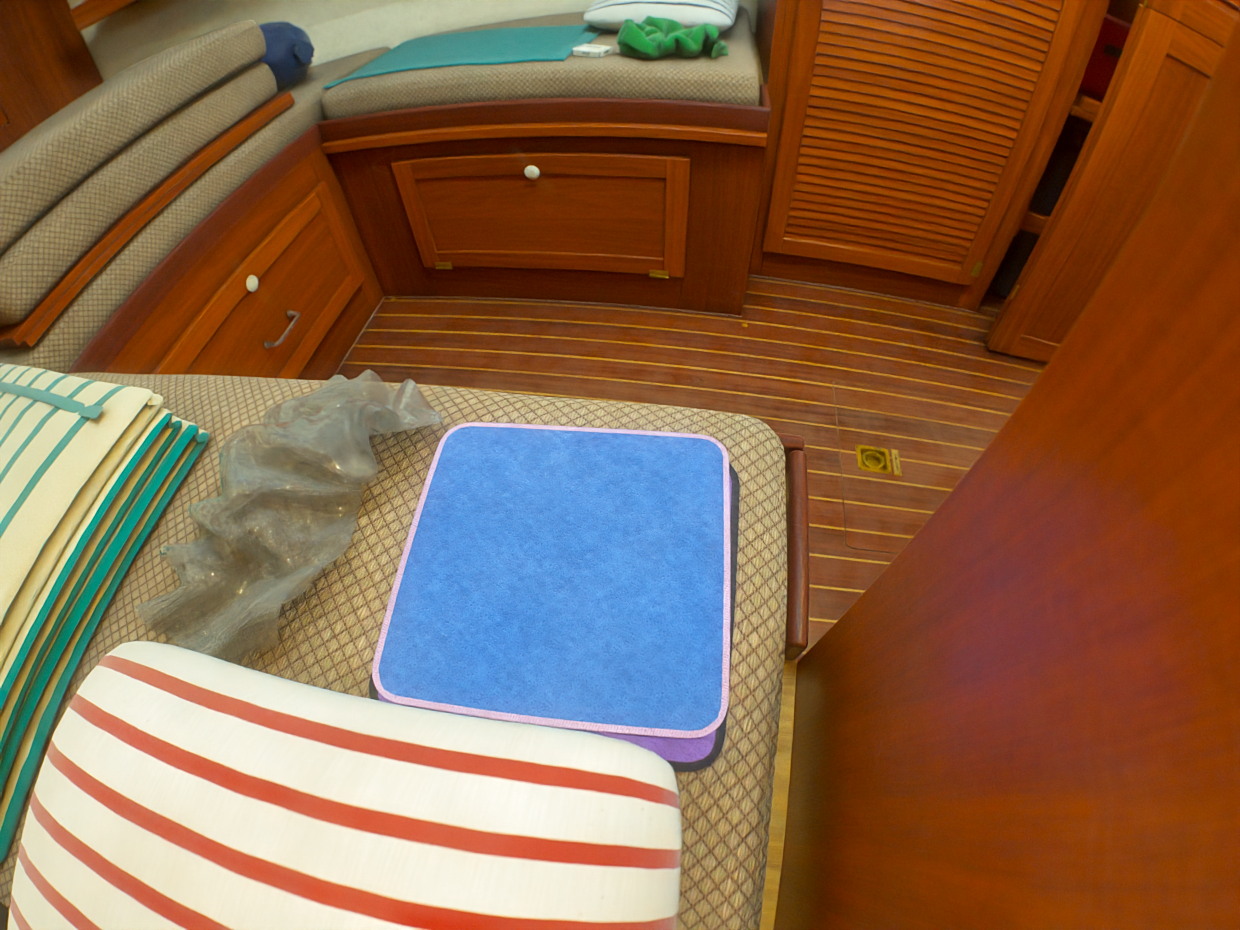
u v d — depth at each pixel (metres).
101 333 0.633
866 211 1.180
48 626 0.271
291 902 0.147
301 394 0.429
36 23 0.679
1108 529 0.100
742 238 1.144
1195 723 0.064
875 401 1.171
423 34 1.253
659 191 1.070
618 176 1.055
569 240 1.214
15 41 0.649
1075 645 0.106
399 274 1.380
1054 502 0.123
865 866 0.194
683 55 0.885
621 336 1.306
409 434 0.392
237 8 1.006
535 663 0.295
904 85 0.899
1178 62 0.528
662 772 0.220
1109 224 0.862
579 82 0.917
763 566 0.332
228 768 0.178
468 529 0.342
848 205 1.176
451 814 0.182
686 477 0.357
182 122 0.704
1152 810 0.068
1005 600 0.141
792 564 0.395
